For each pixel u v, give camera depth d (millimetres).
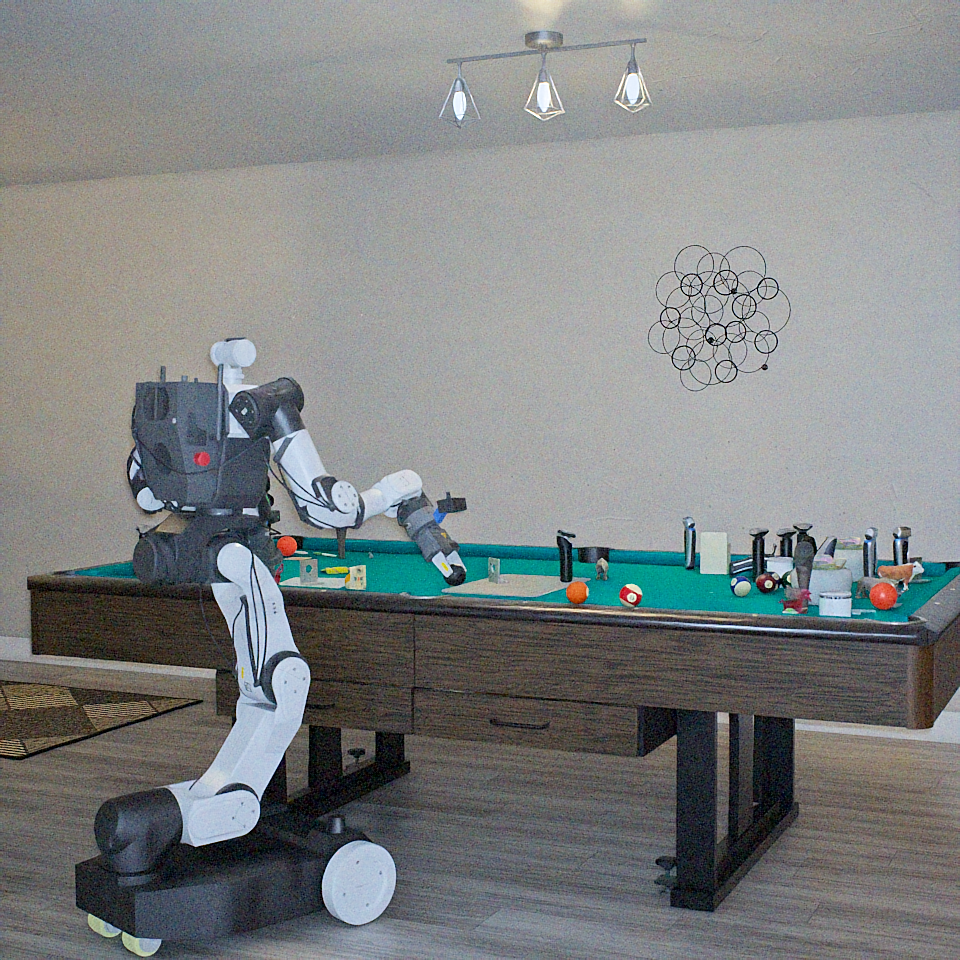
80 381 7233
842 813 4678
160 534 3616
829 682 3417
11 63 4652
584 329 6145
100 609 4272
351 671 3939
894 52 4567
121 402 7138
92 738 5765
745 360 5873
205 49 4483
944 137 5519
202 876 3564
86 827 4569
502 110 5470
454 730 3806
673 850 4309
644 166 6002
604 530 6155
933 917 3743
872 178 5634
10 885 4027
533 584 4414
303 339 6702
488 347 6328
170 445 3569
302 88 5060
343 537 5156
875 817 4632
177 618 4162
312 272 6664
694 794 3813
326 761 4767
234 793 3682
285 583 4491
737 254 5864
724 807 4755
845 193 5679
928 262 5566
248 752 3749
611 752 3632
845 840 4395
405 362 6495
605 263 6092
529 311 6242
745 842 4185
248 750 3749
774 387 5831
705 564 4677
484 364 6340
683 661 3559
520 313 6259
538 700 3705
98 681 6924
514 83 4998
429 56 4593
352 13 4071
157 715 6158
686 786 3820
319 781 4729
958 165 5503
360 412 6601
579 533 6201
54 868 4171
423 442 6479
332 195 6602
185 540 3590
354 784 4884
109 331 7145
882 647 3363
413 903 3870
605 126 5807
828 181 5703
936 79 4962
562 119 5655
